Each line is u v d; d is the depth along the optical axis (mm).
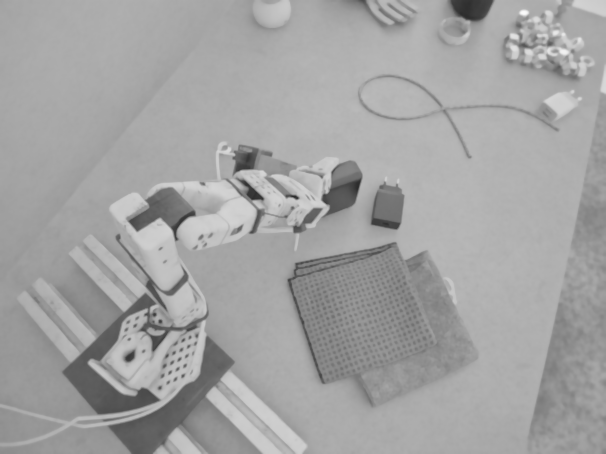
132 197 307
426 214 631
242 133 696
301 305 560
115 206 301
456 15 829
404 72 759
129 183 653
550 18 799
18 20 567
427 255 560
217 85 743
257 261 597
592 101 733
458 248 607
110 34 729
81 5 650
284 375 530
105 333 506
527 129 704
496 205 639
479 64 770
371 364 512
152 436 457
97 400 472
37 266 592
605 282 1438
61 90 685
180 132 697
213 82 746
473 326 558
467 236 616
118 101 822
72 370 487
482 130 702
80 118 750
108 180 655
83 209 633
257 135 695
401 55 778
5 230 700
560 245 610
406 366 516
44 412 508
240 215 351
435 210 635
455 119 712
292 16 824
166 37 870
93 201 639
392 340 523
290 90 738
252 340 549
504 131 701
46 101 668
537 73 761
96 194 644
